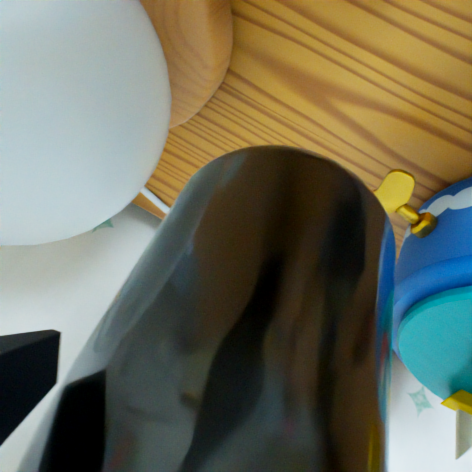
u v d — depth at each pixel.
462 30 0.183
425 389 0.349
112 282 0.329
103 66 0.145
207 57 0.206
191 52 0.203
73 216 0.164
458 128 0.209
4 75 0.130
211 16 0.197
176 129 0.278
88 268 0.330
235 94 0.244
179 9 0.192
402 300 0.206
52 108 0.137
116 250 0.344
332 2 0.194
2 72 0.130
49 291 0.314
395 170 0.199
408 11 0.186
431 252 0.198
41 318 0.303
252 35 0.218
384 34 0.195
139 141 0.164
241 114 0.251
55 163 0.144
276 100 0.236
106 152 0.153
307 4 0.199
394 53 0.198
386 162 0.235
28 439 0.265
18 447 0.262
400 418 0.331
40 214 0.156
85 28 0.141
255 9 0.209
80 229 0.177
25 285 0.312
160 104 0.171
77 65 0.139
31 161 0.141
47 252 0.329
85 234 0.345
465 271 0.181
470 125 0.206
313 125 0.237
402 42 0.194
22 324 0.298
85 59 0.141
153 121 0.168
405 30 0.191
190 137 0.278
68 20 0.138
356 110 0.222
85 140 0.146
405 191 0.204
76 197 0.157
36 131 0.137
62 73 0.137
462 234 0.192
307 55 0.214
